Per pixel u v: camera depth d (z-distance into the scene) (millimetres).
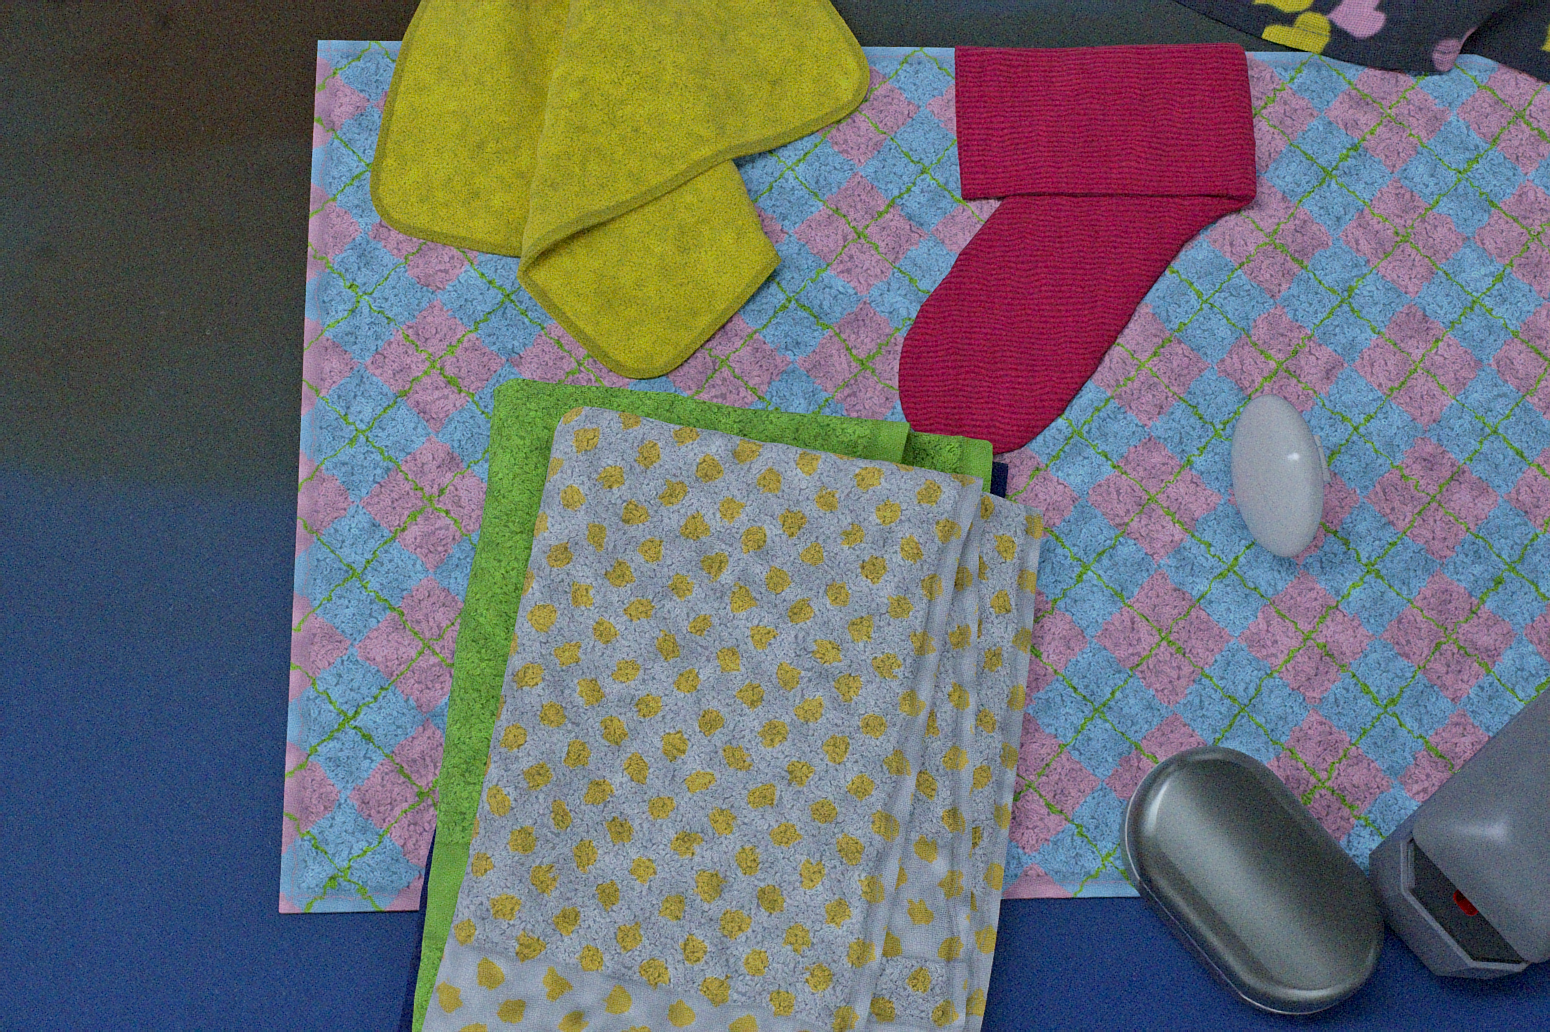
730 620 735
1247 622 787
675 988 703
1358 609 791
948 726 740
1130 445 804
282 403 793
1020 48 847
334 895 738
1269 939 717
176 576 771
